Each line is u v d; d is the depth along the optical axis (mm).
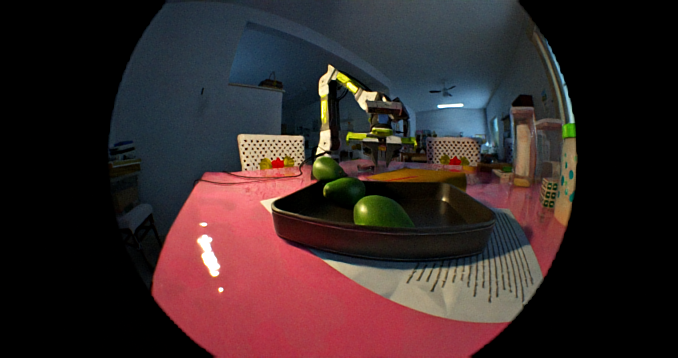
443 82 3193
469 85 2950
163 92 544
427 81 3421
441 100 4746
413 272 99
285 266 114
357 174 649
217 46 883
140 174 392
